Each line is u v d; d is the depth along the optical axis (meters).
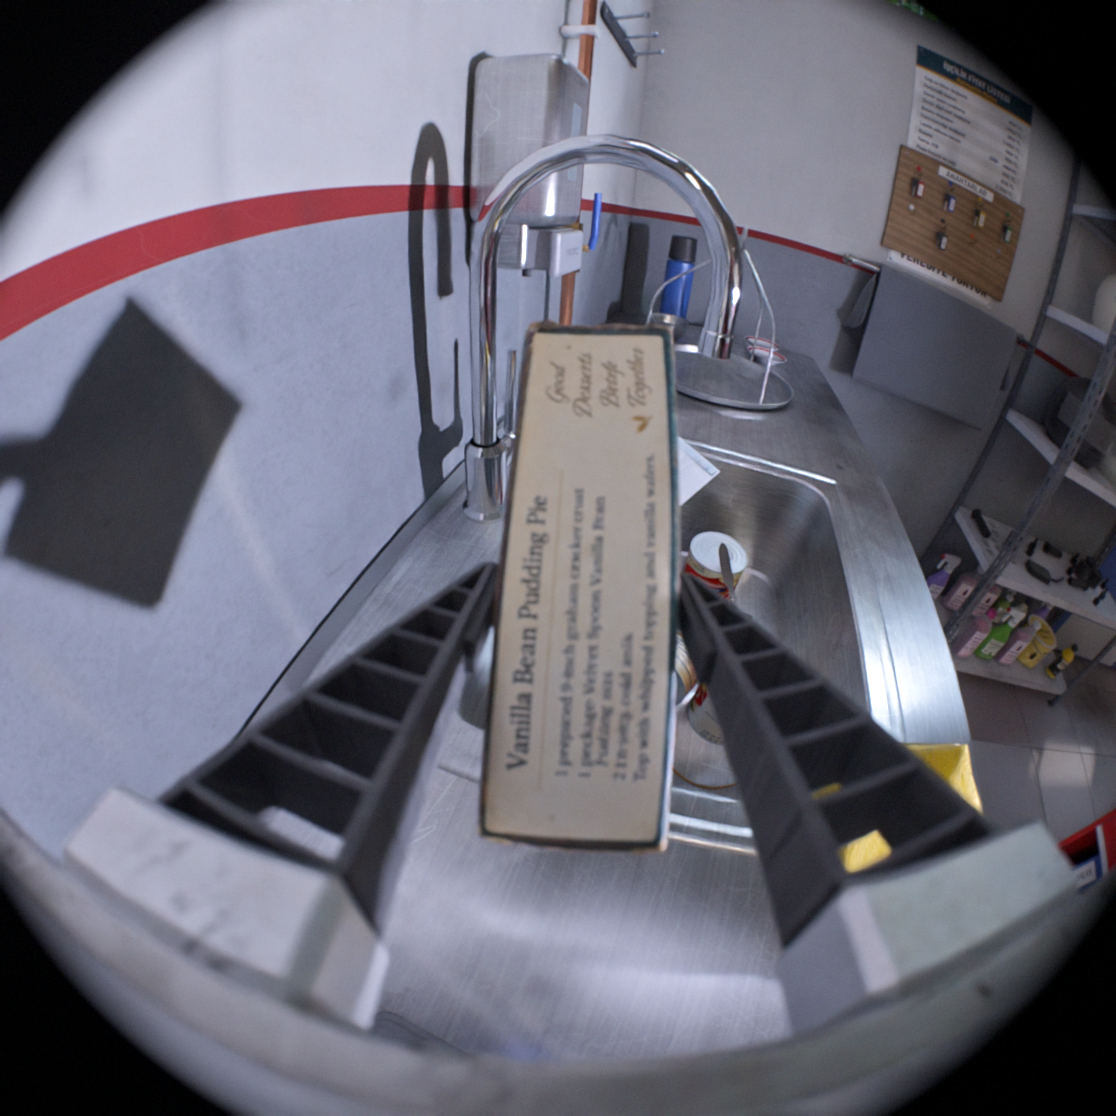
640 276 1.253
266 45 0.110
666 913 0.215
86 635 0.149
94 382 0.129
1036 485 1.115
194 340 0.179
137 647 0.184
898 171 0.752
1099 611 0.912
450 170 0.331
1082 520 1.071
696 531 0.690
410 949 0.189
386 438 0.396
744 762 0.052
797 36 0.590
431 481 0.503
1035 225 0.626
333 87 0.172
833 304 1.104
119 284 0.122
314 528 0.331
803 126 0.788
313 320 0.263
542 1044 0.152
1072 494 1.047
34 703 0.114
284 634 0.319
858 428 1.315
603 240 0.911
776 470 0.600
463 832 0.249
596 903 0.221
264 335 0.227
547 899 0.221
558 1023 0.163
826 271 1.049
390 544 0.440
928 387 1.053
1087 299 0.649
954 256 0.832
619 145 0.227
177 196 0.128
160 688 0.203
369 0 0.139
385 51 0.185
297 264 0.228
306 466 0.304
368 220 0.270
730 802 0.269
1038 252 0.673
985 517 1.270
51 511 0.122
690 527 0.689
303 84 0.151
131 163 0.093
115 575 0.166
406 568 0.414
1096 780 0.885
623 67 0.637
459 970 0.183
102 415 0.139
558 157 0.243
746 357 1.026
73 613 0.140
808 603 0.532
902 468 1.332
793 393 0.817
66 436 0.122
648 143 0.224
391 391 0.381
